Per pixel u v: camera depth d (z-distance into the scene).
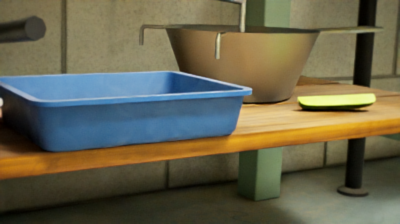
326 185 1.286
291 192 1.230
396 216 1.111
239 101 0.583
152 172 1.185
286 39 0.747
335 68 1.386
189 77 0.677
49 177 1.078
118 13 1.093
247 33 0.729
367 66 1.184
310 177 1.341
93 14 1.070
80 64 1.072
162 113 0.543
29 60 1.025
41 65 1.037
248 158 1.171
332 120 0.691
